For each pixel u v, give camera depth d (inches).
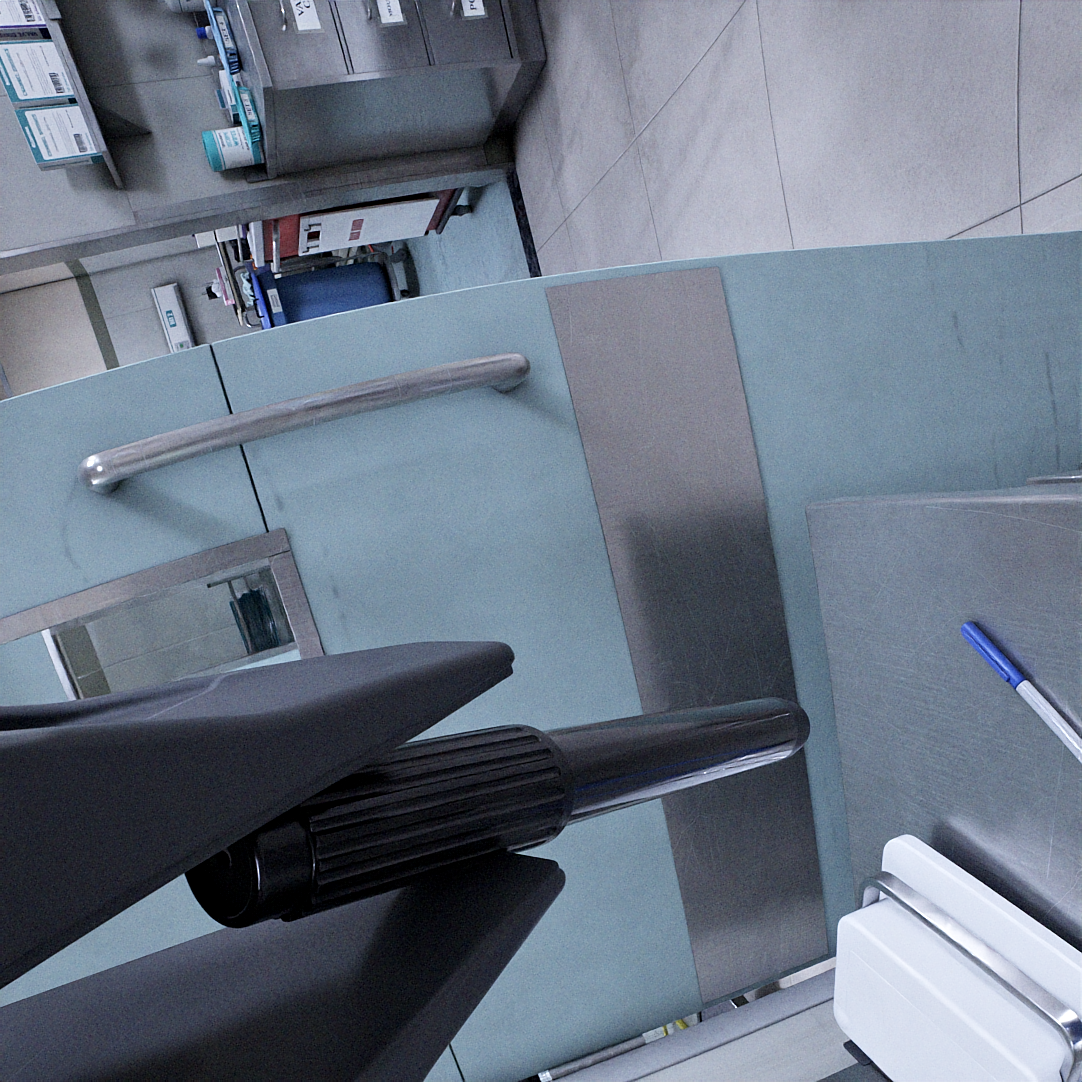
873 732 22.00
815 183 55.32
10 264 89.28
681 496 26.49
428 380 20.87
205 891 2.93
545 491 25.20
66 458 20.64
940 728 19.28
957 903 19.53
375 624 25.14
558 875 3.63
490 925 3.34
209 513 22.46
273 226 102.68
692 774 5.13
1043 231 41.25
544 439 24.58
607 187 82.24
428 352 22.61
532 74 84.74
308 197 95.03
